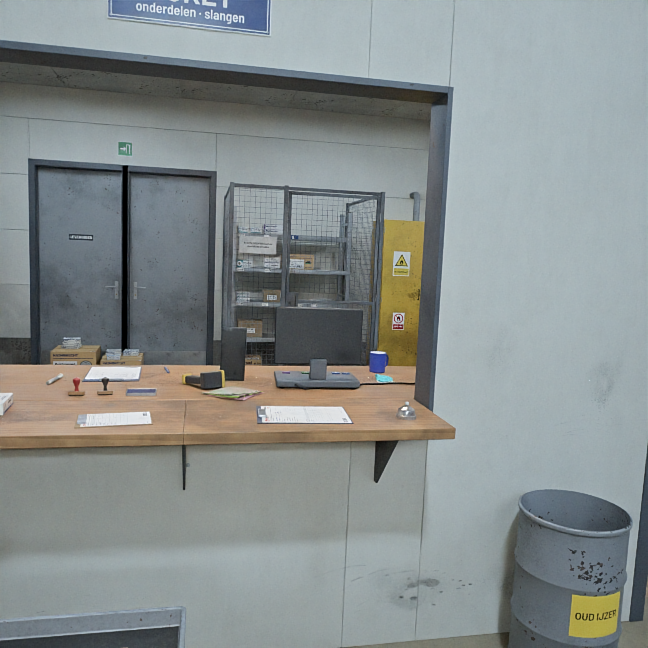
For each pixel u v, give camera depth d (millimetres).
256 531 2236
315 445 2241
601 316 2414
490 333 2327
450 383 2319
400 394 2511
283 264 5840
